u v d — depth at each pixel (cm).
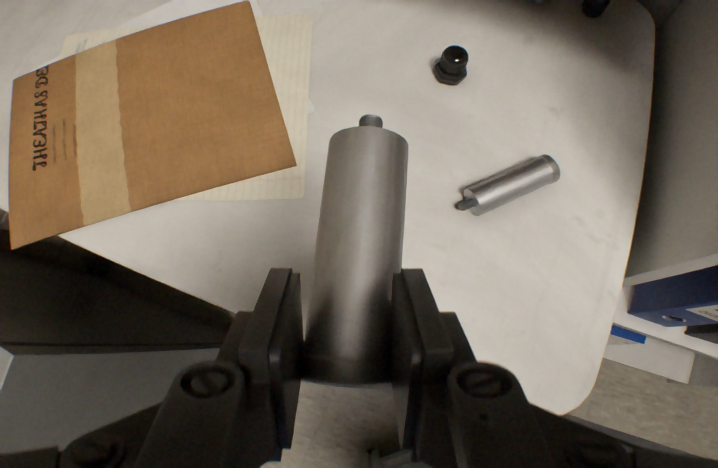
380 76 38.3
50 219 35.1
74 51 40.6
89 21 41.9
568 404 30.3
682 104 34.6
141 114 37.5
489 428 5.8
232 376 7.2
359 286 11.2
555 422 6.4
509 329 32.1
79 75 39.2
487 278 33.2
